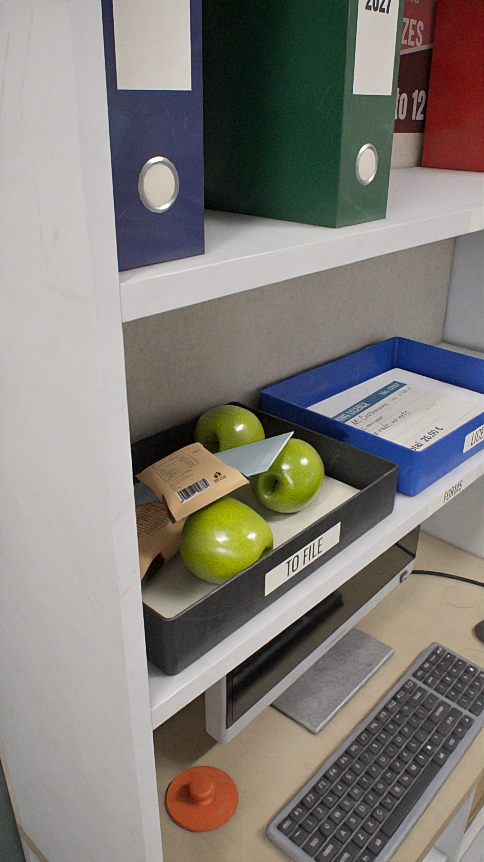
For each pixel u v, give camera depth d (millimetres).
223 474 595
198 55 377
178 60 368
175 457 675
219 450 742
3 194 381
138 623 458
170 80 368
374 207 547
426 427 907
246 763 930
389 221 553
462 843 1224
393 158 973
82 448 408
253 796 885
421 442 868
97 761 564
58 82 314
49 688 589
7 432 478
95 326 357
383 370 1107
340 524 655
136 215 380
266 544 577
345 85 474
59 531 469
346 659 1092
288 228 517
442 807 870
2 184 378
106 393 376
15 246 389
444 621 1190
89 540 440
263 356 897
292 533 676
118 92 347
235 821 853
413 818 843
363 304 1034
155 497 672
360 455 749
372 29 476
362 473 755
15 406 455
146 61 353
